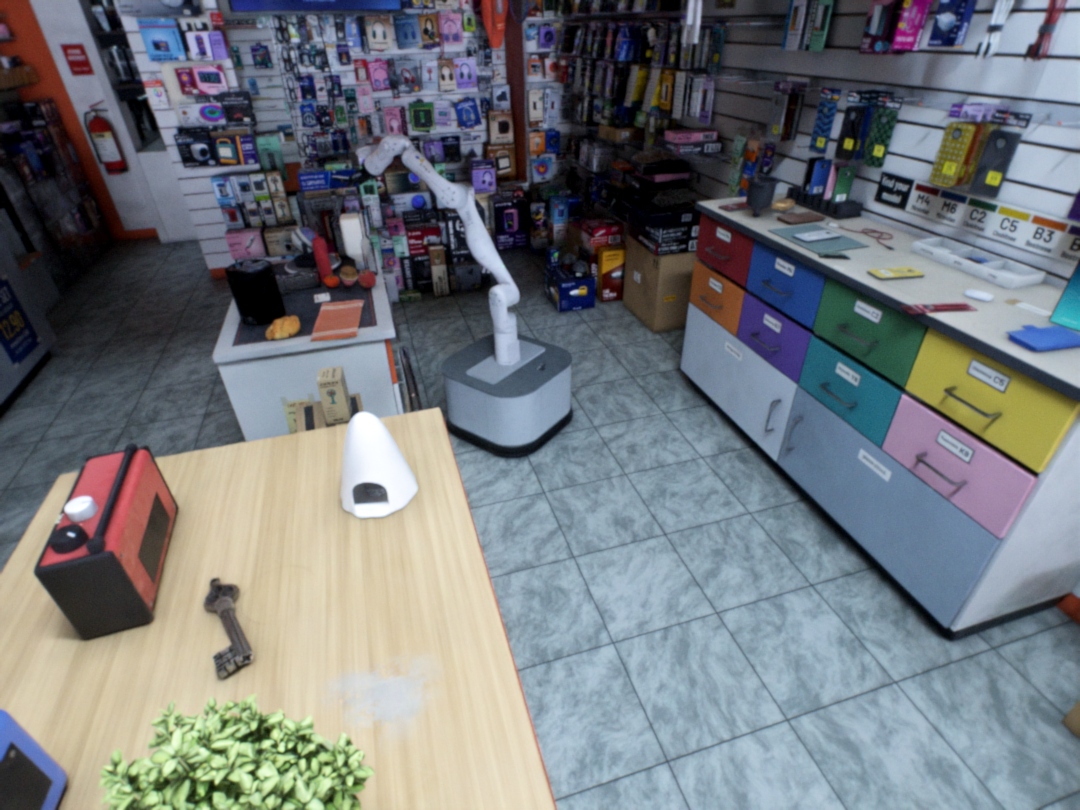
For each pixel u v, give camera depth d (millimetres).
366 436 777
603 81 3651
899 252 1821
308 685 612
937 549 1565
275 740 404
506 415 2267
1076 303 1341
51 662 641
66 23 4158
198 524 814
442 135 5065
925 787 1339
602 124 3680
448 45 4728
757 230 2037
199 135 3614
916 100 1868
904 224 1998
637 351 3113
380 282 2354
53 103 4333
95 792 530
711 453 2376
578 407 2678
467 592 707
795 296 1923
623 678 1576
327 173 3624
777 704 1507
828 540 1971
